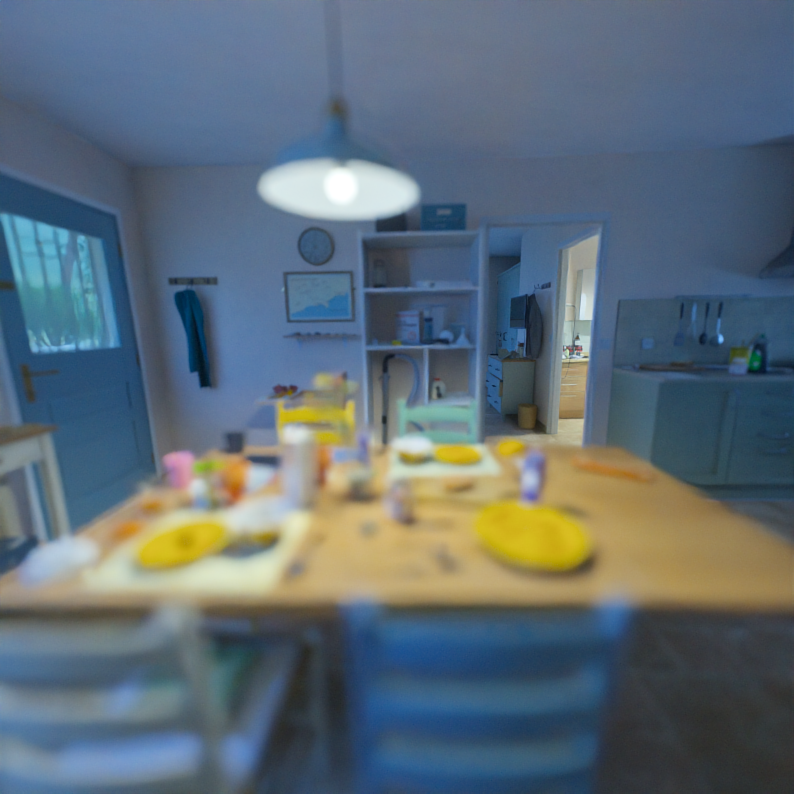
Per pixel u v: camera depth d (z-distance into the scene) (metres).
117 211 2.667
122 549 0.903
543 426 4.362
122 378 2.694
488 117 2.204
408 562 0.828
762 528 2.300
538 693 0.851
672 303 2.893
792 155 2.696
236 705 0.802
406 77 1.839
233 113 2.127
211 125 2.251
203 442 3.221
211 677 0.823
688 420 2.495
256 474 1.312
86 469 2.408
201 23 1.512
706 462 2.546
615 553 0.851
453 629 0.490
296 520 1.005
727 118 2.308
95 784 0.559
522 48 1.668
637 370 2.797
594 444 3.133
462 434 1.789
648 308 2.905
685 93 2.038
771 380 2.384
